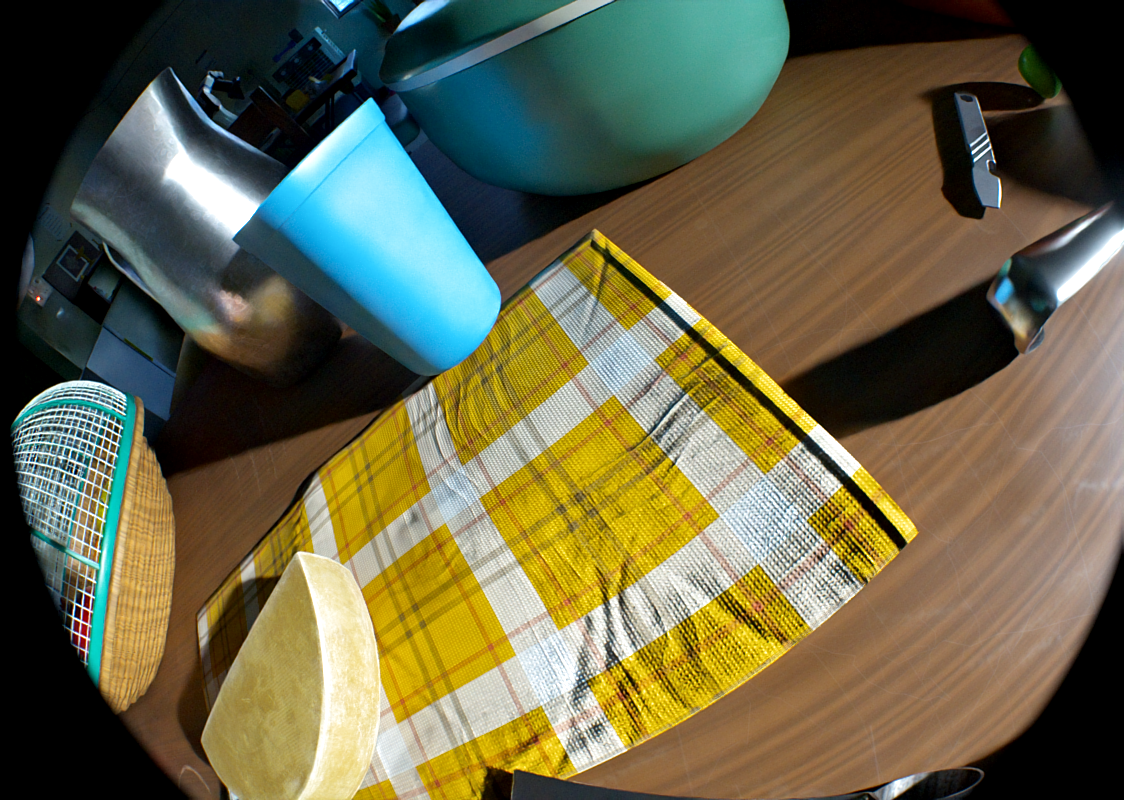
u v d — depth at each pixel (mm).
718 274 173
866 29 205
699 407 148
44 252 1496
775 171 184
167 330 2455
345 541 193
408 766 130
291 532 216
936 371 120
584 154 181
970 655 81
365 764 129
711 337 158
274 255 151
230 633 206
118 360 1511
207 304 213
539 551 151
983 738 66
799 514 120
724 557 125
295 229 138
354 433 228
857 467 117
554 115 165
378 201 154
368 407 232
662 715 111
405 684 147
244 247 154
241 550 236
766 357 149
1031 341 92
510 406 184
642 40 142
